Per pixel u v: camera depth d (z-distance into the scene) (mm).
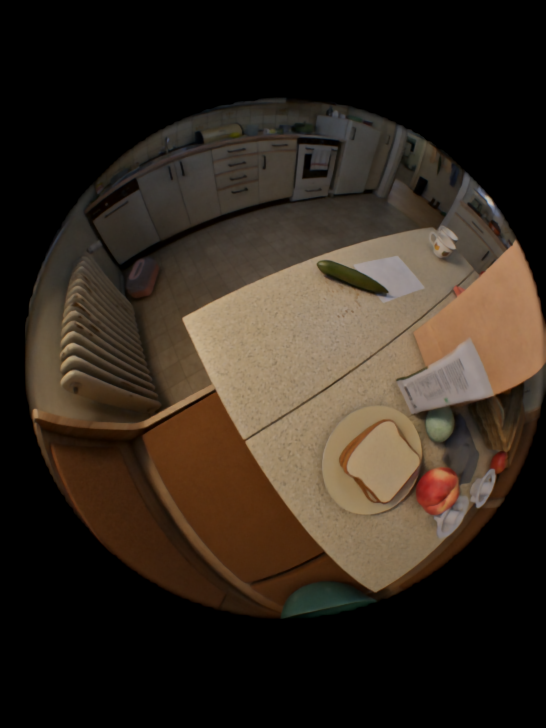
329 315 386
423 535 227
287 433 303
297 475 280
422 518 245
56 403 302
